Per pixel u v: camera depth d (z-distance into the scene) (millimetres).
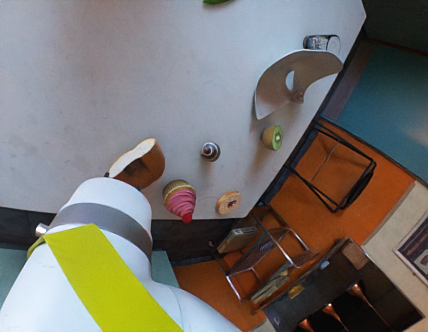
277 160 467
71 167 243
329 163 1636
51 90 177
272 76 299
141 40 195
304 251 1511
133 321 59
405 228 983
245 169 427
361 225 1290
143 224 121
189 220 310
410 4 641
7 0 99
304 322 1474
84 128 224
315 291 4431
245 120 342
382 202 1179
